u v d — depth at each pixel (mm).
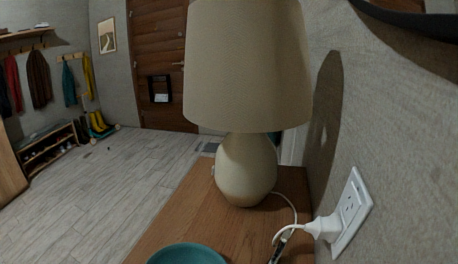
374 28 140
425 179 66
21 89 1625
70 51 2366
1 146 1075
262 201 429
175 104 2645
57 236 965
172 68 2446
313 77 513
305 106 271
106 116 3238
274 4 212
